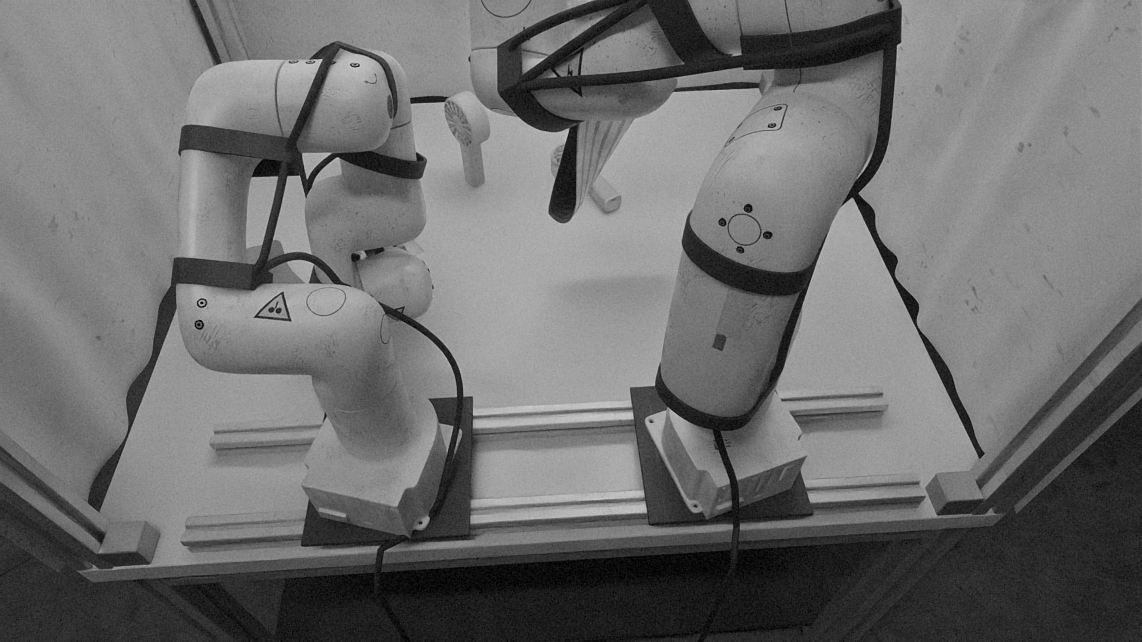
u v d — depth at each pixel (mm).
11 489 641
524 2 514
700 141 1256
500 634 1279
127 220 950
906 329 980
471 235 1110
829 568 1587
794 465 742
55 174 806
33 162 768
